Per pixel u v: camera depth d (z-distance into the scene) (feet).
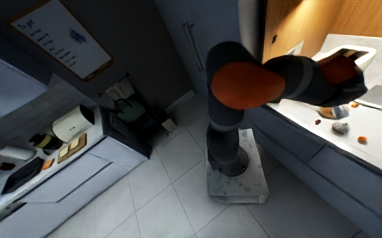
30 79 3.891
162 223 5.385
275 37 2.363
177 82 7.575
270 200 4.580
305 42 2.933
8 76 3.699
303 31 2.684
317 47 3.288
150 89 7.030
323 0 2.450
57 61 4.721
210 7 2.721
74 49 4.756
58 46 4.553
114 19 4.816
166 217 5.446
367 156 2.169
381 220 2.777
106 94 6.124
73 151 4.883
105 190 7.191
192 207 5.299
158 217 5.554
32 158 5.698
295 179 4.644
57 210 6.133
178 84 7.684
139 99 7.058
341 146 2.322
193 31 3.886
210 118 1.780
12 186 5.050
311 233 3.946
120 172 6.672
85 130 5.422
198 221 4.988
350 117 2.499
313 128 2.594
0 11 3.828
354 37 2.891
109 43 5.123
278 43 2.536
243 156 2.941
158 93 7.399
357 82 1.448
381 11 2.531
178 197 5.690
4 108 4.023
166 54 6.377
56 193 5.565
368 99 2.506
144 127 8.244
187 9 3.436
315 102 1.516
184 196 5.622
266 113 3.451
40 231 6.395
